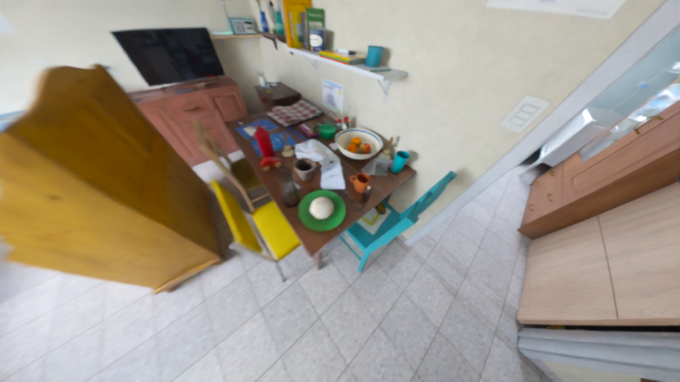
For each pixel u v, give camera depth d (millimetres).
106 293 989
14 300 892
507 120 548
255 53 1873
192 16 1379
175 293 1032
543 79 446
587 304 753
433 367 869
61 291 963
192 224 969
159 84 1416
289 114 1265
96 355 790
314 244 610
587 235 1004
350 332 963
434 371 857
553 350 771
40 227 443
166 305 983
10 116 959
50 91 448
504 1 430
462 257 1323
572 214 1172
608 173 1030
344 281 1158
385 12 692
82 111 546
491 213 1662
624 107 1806
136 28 1215
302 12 912
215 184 676
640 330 658
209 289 1066
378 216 1051
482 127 618
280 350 888
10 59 911
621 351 570
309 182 831
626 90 1744
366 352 904
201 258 1014
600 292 739
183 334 897
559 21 378
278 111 1298
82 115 540
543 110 470
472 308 1075
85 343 815
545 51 419
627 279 679
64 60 1069
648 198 815
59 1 919
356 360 878
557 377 795
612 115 1874
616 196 961
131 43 1168
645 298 585
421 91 735
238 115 1848
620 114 1822
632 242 756
